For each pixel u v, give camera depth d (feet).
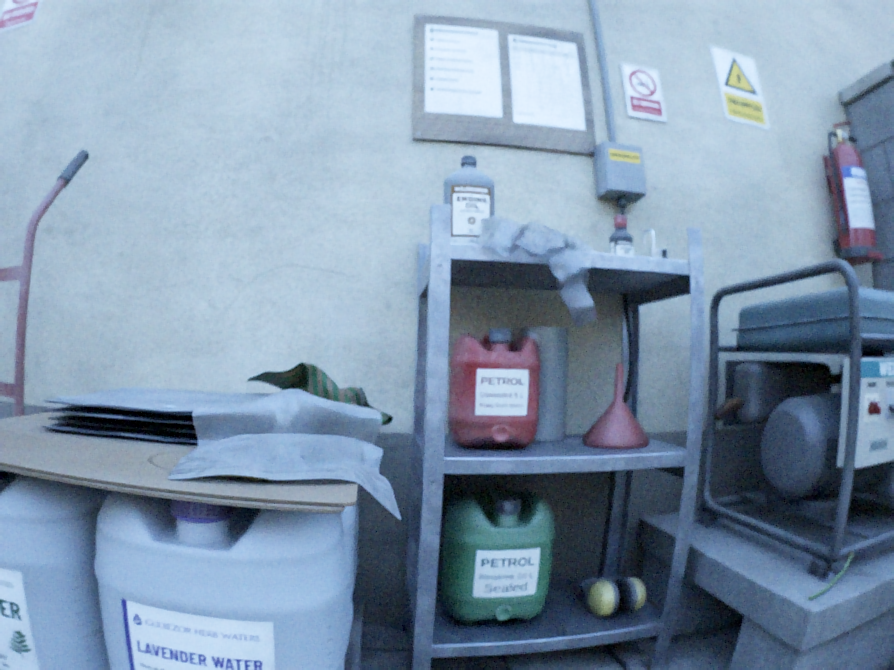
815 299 2.788
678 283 3.415
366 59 4.440
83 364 4.240
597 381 4.266
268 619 1.505
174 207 4.337
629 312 4.284
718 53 4.496
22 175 4.354
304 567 1.583
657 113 4.414
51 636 1.517
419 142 4.388
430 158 4.379
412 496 4.172
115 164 4.362
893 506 3.026
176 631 1.474
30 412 4.205
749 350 3.645
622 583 3.369
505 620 3.374
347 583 2.502
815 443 2.724
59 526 1.626
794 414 2.948
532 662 3.356
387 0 4.489
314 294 4.295
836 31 4.604
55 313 4.268
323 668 1.595
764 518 3.562
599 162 4.250
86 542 1.728
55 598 1.556
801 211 4.398
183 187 4.349
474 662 3.415
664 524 3.795
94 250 4.308
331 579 1.676
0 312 4.263
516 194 4.365
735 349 3.869
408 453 4.218
